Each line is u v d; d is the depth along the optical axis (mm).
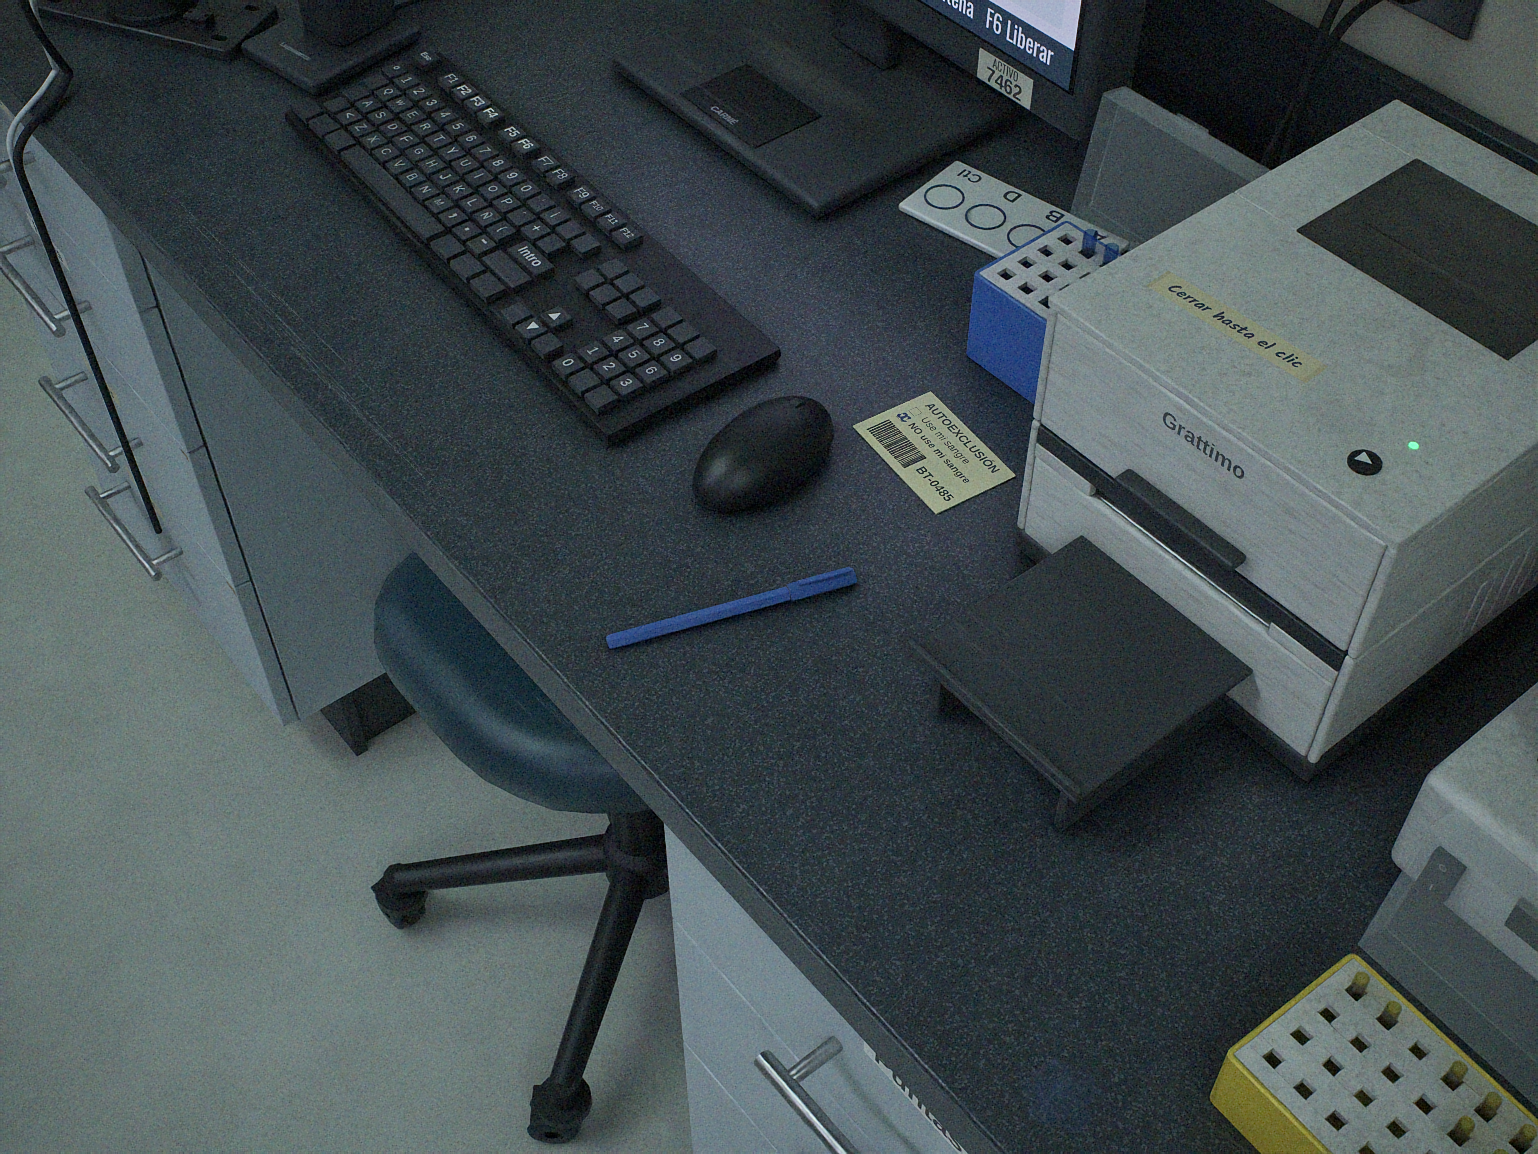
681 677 978
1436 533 810
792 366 1147
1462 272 1028
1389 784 929
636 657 987
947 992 850
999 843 905
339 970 1867
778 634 998
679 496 1070
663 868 1790
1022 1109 810
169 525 1890
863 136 1287
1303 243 925
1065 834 909
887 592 1018
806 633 998
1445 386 852
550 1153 1733
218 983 1857
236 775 2033
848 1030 951
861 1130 1021
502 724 1442
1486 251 1007
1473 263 1019
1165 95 1350
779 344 1162
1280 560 854
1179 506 893
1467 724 954
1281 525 841
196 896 1927
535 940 1890
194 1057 1802
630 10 1433
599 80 1366
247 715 2090
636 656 988
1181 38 1312
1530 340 1013
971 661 915
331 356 1155
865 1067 958
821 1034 990
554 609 1011
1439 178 968
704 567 1032
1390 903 881
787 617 1006
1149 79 1358
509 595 1018
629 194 1270
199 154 1304
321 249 1229
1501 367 861
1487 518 848
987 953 864
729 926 1027
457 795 2014
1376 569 806
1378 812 917
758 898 890
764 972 1017
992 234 1228
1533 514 895
